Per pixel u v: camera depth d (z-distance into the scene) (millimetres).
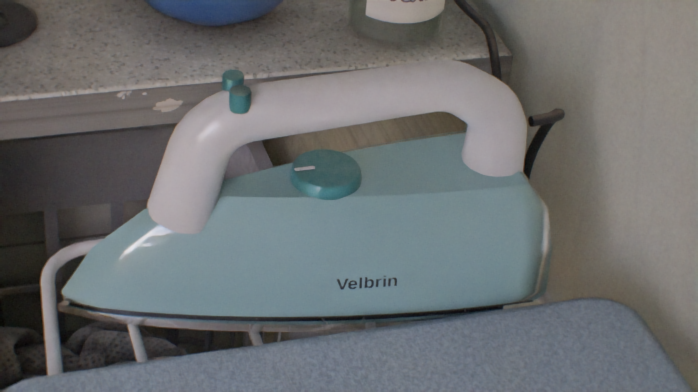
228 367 761
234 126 754
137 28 1003
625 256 929
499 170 824
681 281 862
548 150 1025
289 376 759
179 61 972
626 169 914
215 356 767
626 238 925
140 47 983
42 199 1587
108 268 794
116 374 749
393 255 802
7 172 1555
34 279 1769
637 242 911
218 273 794
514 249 818
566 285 1021
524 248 819
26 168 1559
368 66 988
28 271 1759
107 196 1610
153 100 950
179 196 770
